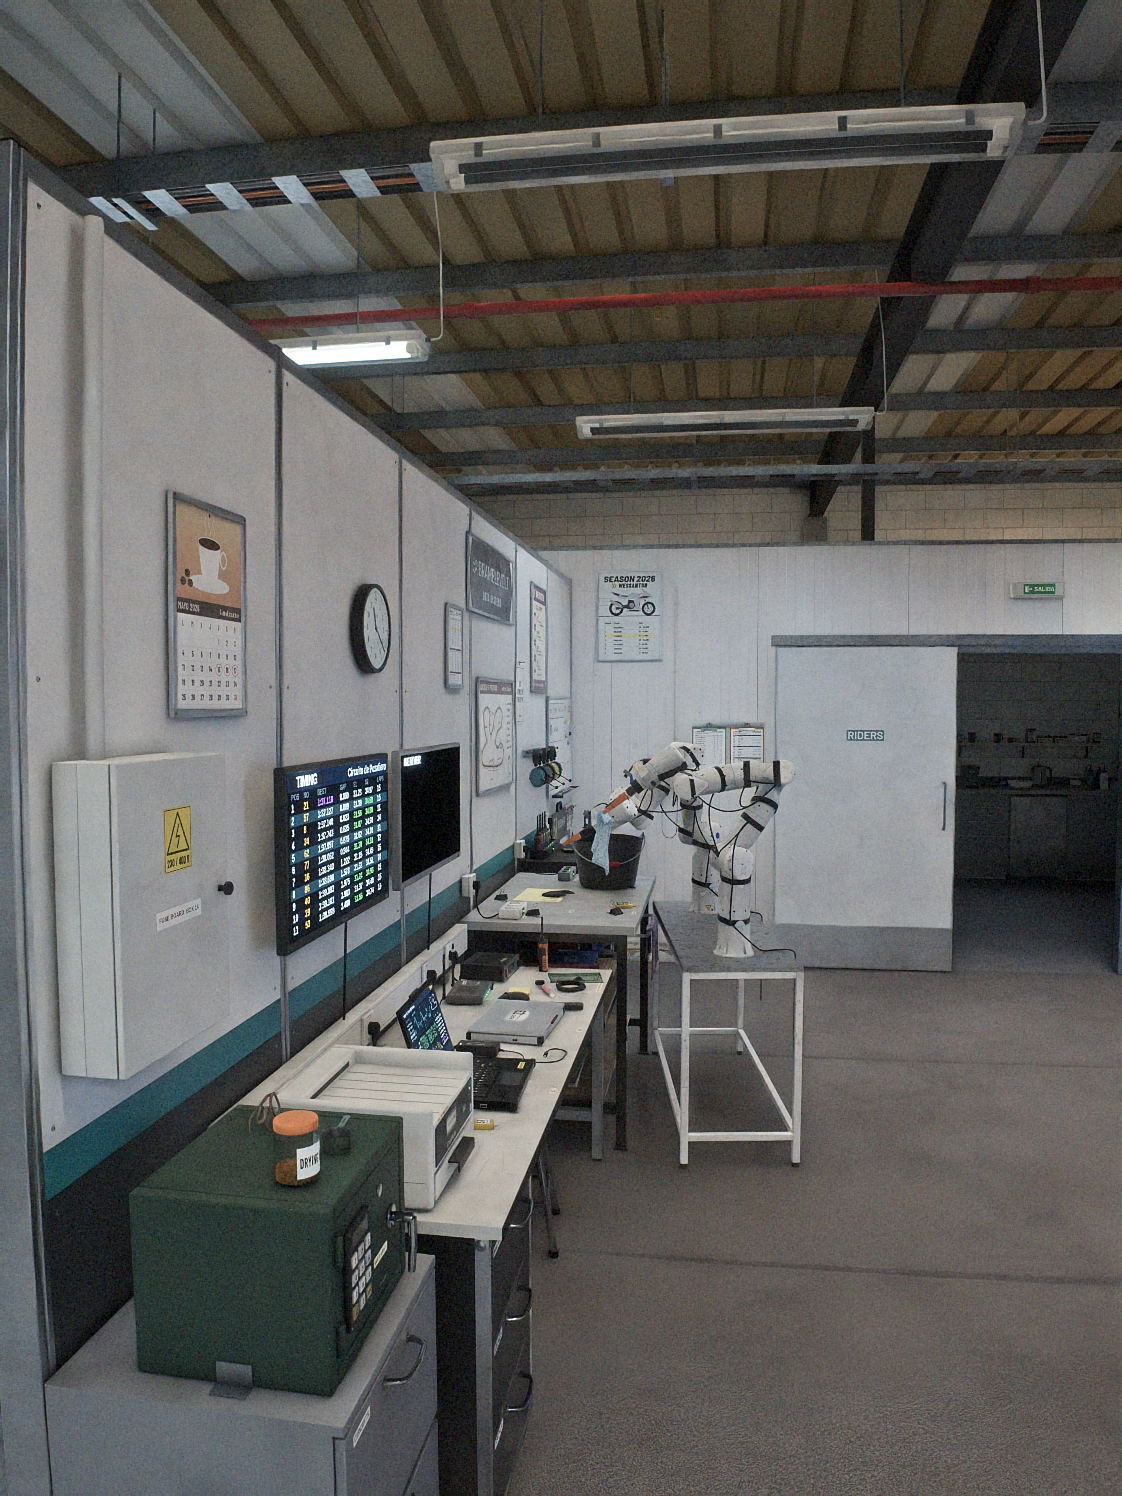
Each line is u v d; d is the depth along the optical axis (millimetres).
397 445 3297
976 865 10368
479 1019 3215
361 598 2910
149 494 1872
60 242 1591
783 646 6859
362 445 2983
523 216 5176
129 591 1813
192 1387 1554
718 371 7542
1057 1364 2657
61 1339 1606
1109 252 5138
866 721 6729
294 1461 1488
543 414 8420
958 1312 2914
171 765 1738
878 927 6775
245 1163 1689
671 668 6977
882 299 5688
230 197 3658
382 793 2921
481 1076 2752
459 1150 2211
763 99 4024
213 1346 1564
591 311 6377
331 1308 1538
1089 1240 3297
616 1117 4056
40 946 1575
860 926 6792
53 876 1607
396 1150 1862
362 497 2990
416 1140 2046
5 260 1471
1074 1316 2874
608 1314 2933
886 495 10822
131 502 1814
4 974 1522
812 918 6838
